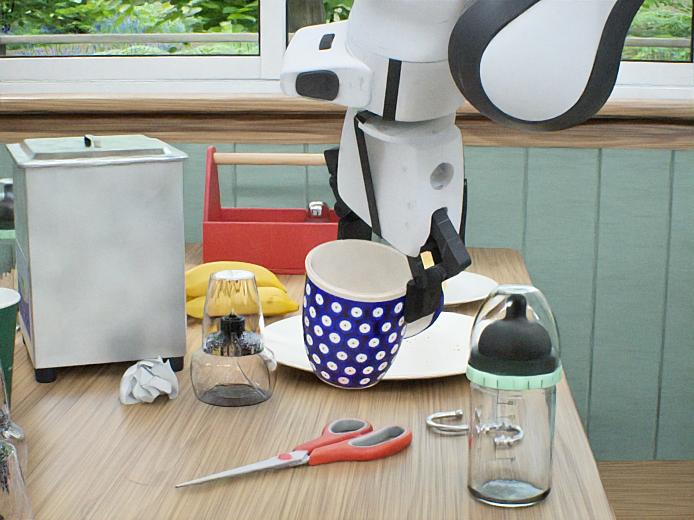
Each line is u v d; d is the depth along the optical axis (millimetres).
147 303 1179
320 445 973
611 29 673
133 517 853
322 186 1895
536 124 711
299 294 1542
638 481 1705
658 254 1873
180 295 1189
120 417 1068
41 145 1198
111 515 856
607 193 1861
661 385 1914
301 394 1136
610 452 1942
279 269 1659
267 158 1687
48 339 1154
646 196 1856
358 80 821
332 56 832
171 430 1035
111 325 1172
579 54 680
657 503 1625
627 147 1842
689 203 1853
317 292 930
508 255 1793
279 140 1883
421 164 852
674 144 1835
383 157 873
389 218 899
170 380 1110
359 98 830
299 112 1879
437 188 875
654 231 1866
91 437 1016
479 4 691
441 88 818
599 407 1929
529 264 1893
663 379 1911
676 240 1866
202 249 1835
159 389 1113
